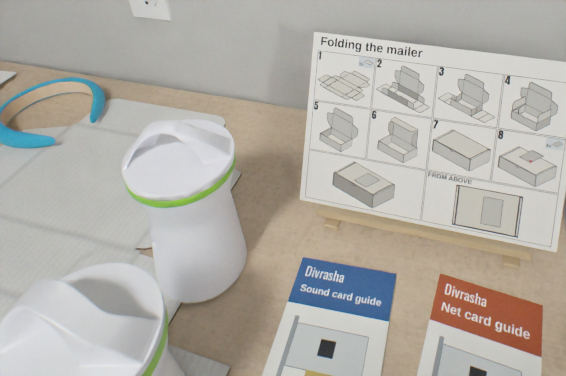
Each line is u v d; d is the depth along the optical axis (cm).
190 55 76.3
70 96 78.4
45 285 28.6
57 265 51.7
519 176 51.4
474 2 59.2
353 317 46.3
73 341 26.7
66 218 57.0
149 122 72.0
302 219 56.8
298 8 66.3
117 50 80.0
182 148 44.2
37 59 86.7
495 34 60.7
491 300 47.6
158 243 44.9
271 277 50.4
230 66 75.3
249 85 76.3
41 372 28.0
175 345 44.7
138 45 78.2
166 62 78.5
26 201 59.3
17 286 49.7
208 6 70.3
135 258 52.3
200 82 78.9
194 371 42.5
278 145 67.8
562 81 49.7
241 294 48.9
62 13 78.9
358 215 55.0
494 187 52.1
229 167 43.4
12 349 29.1
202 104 76.1
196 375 42.2
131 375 27.8
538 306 47.0
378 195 55.2
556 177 50.5
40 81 82.3
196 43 74.6
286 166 64.2
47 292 28.0
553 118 50.2
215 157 43.0
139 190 39.9
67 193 60.3
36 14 80.6
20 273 50.9
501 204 52.0
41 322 29.9
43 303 27.3
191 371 42.5
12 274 50.8
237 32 71.4
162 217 41.8
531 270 50.7
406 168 54.2
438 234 52.4
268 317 46.8
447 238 52.1
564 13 56.9
